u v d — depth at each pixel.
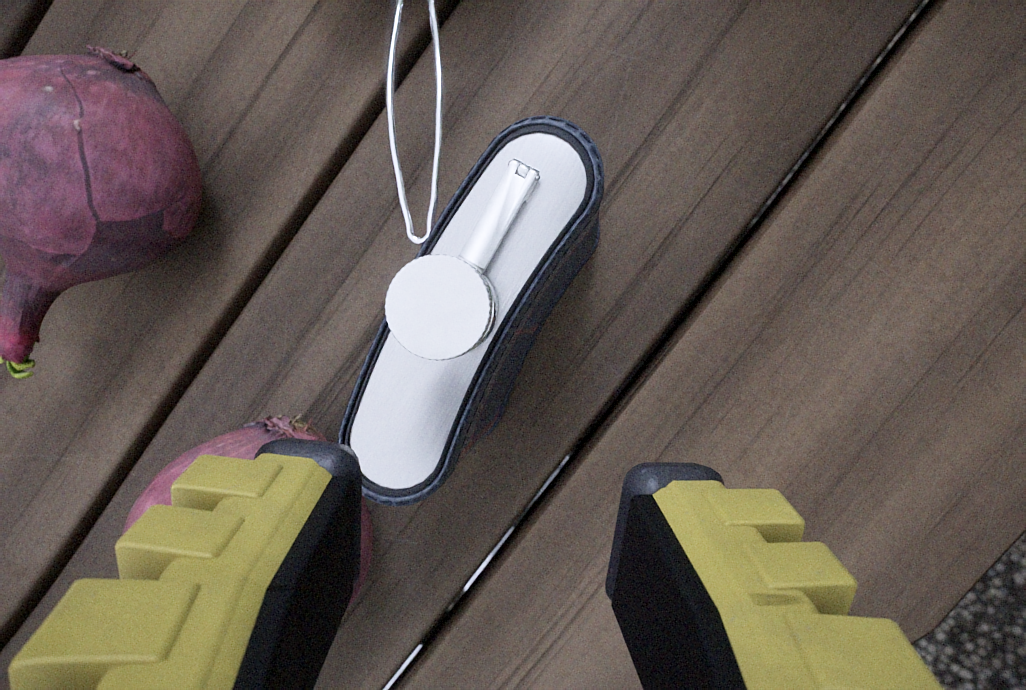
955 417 0.221
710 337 0.231
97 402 0.262
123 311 0.259
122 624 0.057
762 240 0.228
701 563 0.074
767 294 0.228
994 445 0.220
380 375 0.149
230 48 0.250
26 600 0.271
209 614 0.060
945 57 0.219
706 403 0.232
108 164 0.195
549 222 0.143
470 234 0.139
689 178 0.230
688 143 0.230
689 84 0.230
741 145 0.228
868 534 0.226
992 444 0.220
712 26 0.228
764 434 0.230
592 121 0.234
